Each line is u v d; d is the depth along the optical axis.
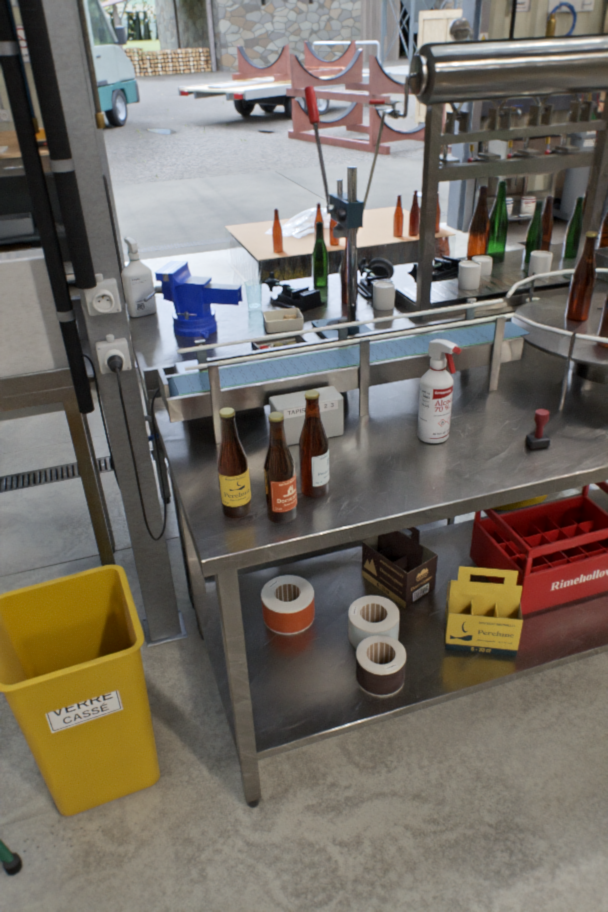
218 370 1.554
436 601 2.092
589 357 1.678
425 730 1.946
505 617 1.919
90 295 1.625
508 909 1.550
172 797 1.804
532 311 1.949
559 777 1.813
